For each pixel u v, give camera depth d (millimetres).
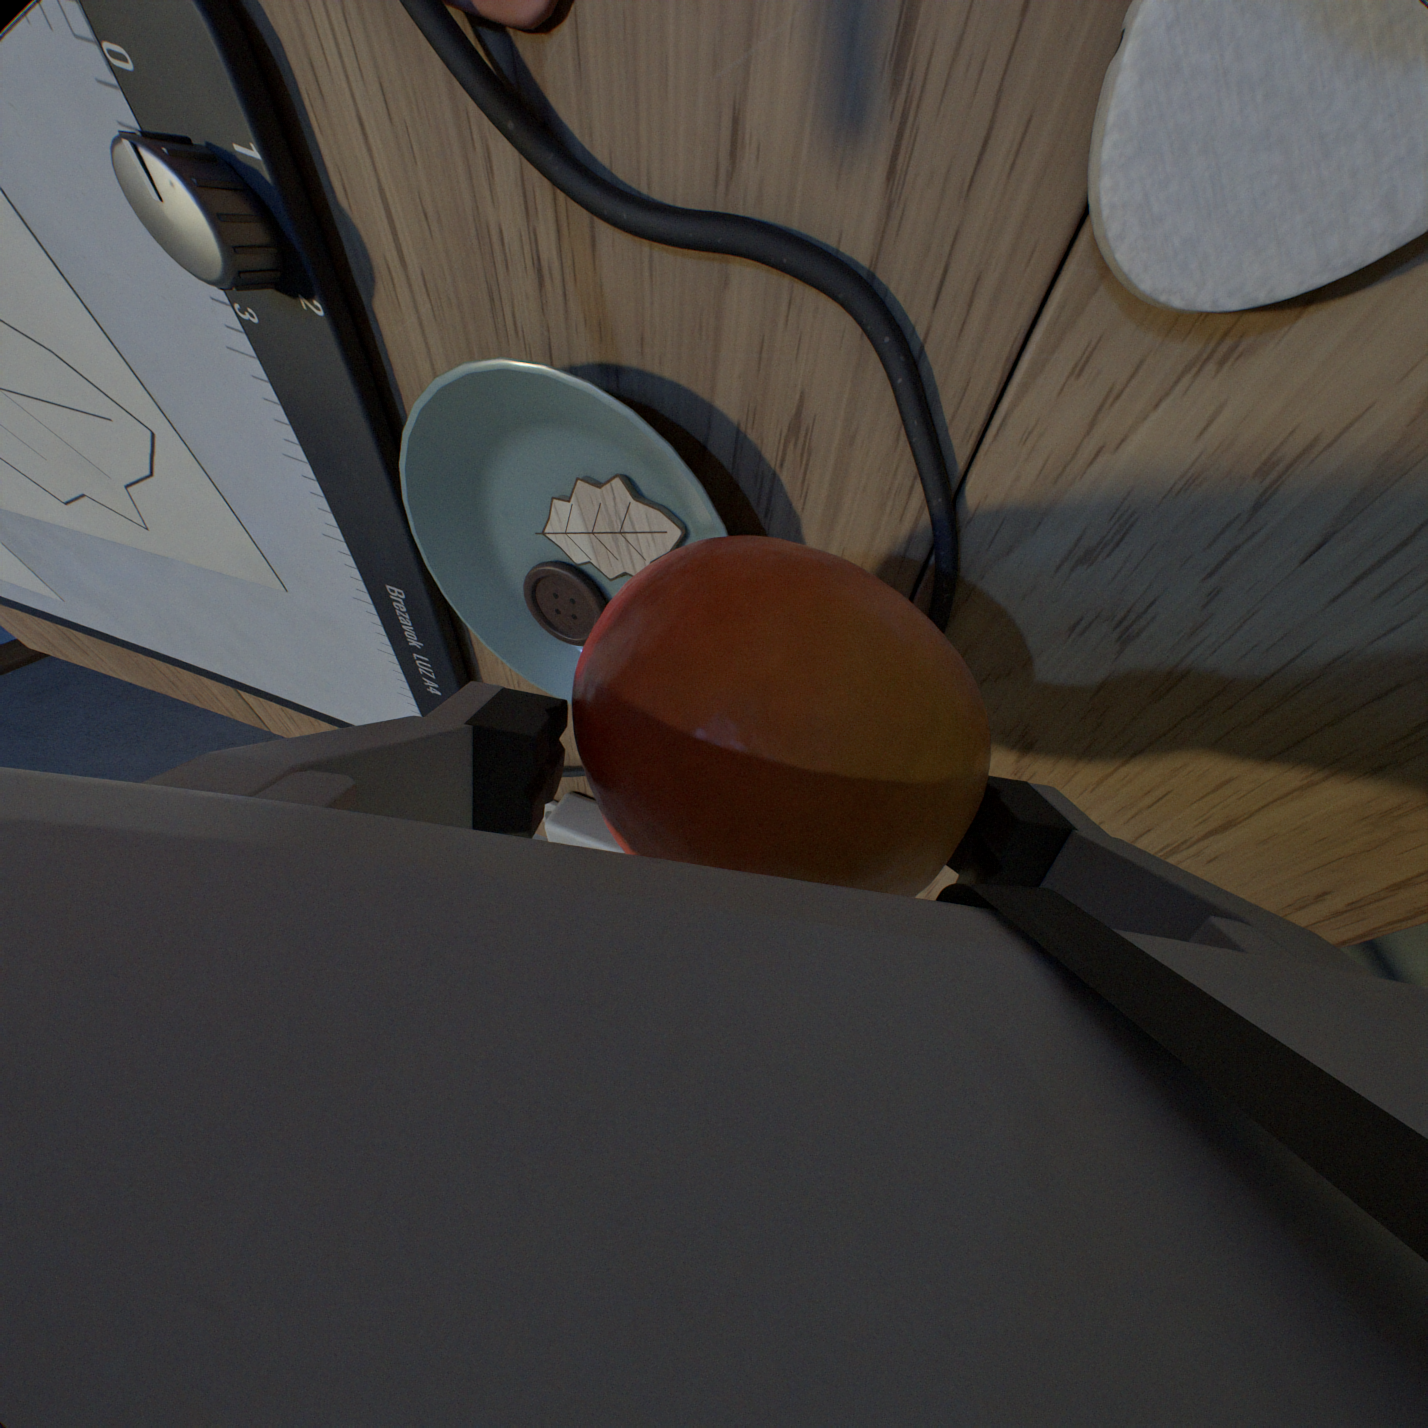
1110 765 151
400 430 153
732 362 114
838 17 82
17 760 912
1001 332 97
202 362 149
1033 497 112
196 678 316
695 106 92
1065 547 117
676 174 98
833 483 123
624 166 99
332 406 145
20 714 970
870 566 134
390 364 140
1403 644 111
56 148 125
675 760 62
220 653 264
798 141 90
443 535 156
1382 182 71
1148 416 99
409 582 183
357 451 152
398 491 159
